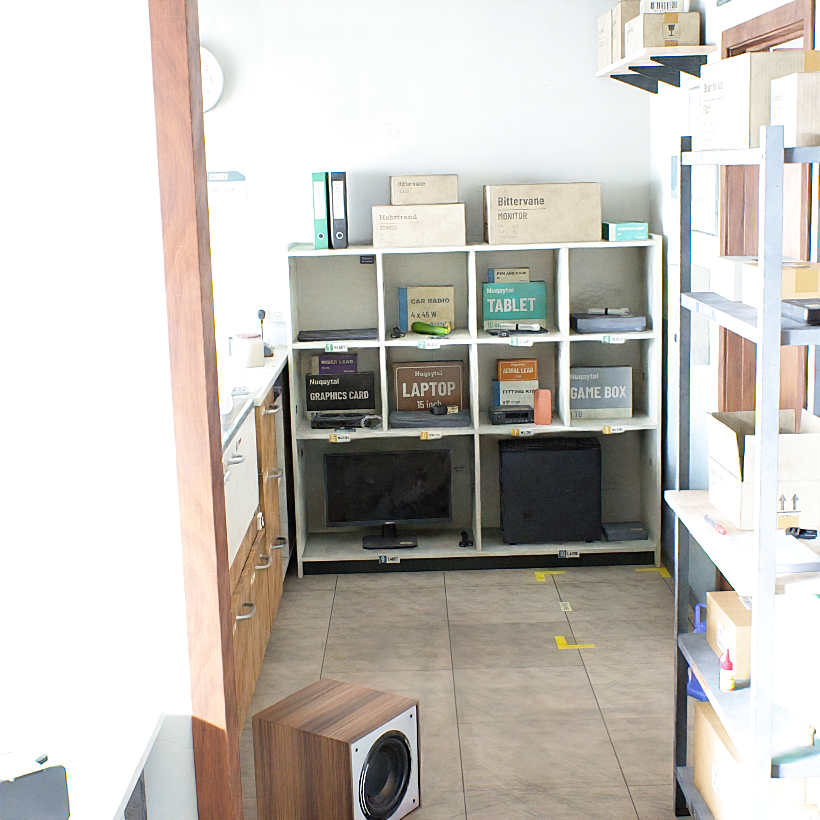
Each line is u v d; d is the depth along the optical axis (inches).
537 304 225.15
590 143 224.88
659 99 215.65
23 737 89.96
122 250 90.04
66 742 88.99
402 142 224.75
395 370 227.69
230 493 151.23
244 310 229.75
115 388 91.73
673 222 206.42
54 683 95.57
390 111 223.82
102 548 93.78
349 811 126.32
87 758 86.44
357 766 126.55
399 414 224.46
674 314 191.57
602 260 227.40
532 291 224.74
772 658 102.06
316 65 222.43
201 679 95.05
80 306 90.71
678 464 130.19
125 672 95.43
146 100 88.27
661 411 222.43
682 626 134.50
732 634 121.85
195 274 89.88
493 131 224.47
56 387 91.71
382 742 129.85
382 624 197.49
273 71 222.58
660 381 215.46
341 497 223.84
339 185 213.07
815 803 118.75
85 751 87.51
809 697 111.44
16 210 89.53
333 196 213.36
